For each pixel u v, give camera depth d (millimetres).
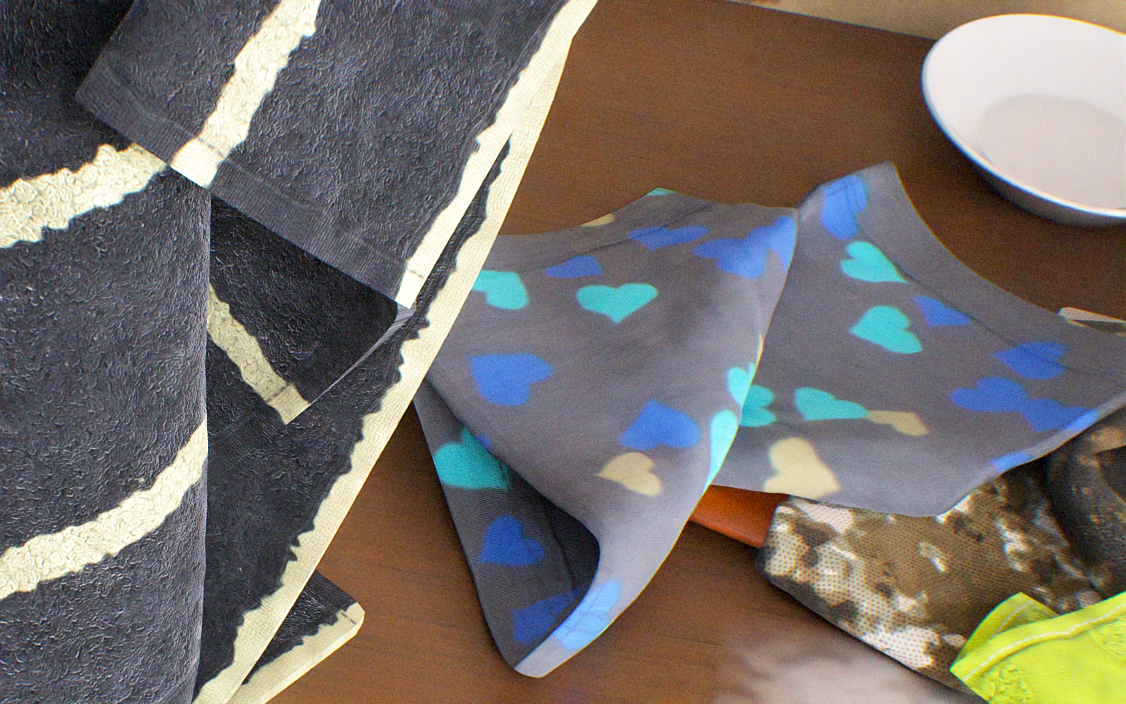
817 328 796
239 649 659
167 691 574
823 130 892
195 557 566
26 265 522
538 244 812
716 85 904
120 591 556
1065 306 838
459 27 527
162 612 564
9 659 560
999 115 895
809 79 913
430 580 727
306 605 710
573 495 705
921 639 713
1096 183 873
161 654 569
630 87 899
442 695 698
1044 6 937
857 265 825
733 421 736
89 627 558
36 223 518
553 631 692
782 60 919
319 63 508
